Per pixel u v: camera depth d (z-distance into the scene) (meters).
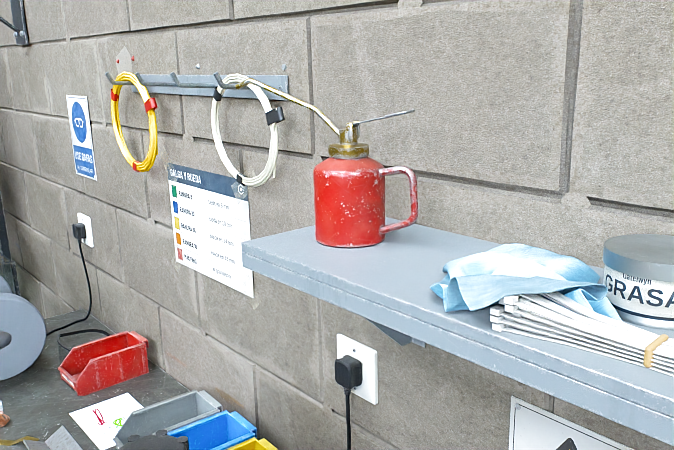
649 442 0.616
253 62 1.007
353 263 0.649
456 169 0.737
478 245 0.700
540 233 0.664
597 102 0.595
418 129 0.769
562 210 0.640
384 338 0.886
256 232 1.093
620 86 0.577
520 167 0.672
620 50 0.571
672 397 0.384
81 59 1.569
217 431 1.186
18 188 2.254
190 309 1.351
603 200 0.609
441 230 0.763
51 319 1.837
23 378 1.494
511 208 0.686
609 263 0.501
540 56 0.629
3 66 2.112
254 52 1.000
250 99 1.033
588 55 0.595
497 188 0.704
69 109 1.691
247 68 1.023
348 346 0.943
